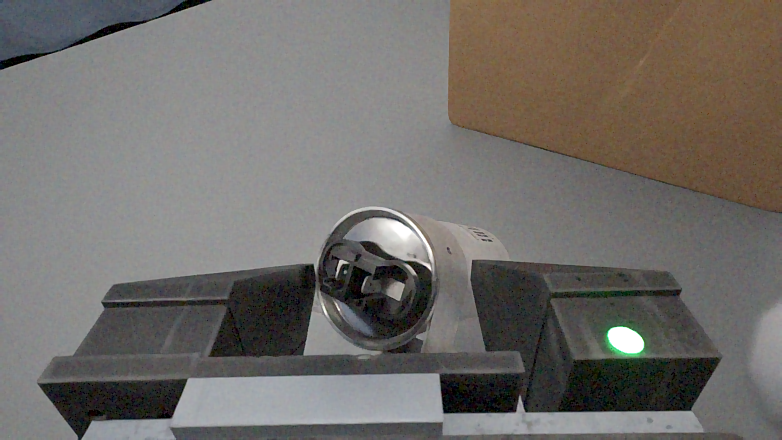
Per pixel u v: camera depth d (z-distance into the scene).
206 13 0.464
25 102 0.462
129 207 0.417
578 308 0.088
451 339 0.187
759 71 0.231
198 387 0.073
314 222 0.391
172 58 0.455
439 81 0.412
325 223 0.390
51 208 0.426
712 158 0.310
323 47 0.437
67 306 0.398
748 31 0.214
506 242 0.367
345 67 0.428
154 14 0.466
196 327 0.087
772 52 0.219
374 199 0.390
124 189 0.422
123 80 0.455
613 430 0.070
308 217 0.393
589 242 0.359
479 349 0.348
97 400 0.078
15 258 0.417
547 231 0.365
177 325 0.088
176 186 0.417
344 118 0.414
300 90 0.427
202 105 0.436
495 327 0.141
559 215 0.368
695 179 0.343
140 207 0.415
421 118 0.405
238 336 0.097
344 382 0.072
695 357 0.078
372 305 0.161
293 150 0.412
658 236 0.354
